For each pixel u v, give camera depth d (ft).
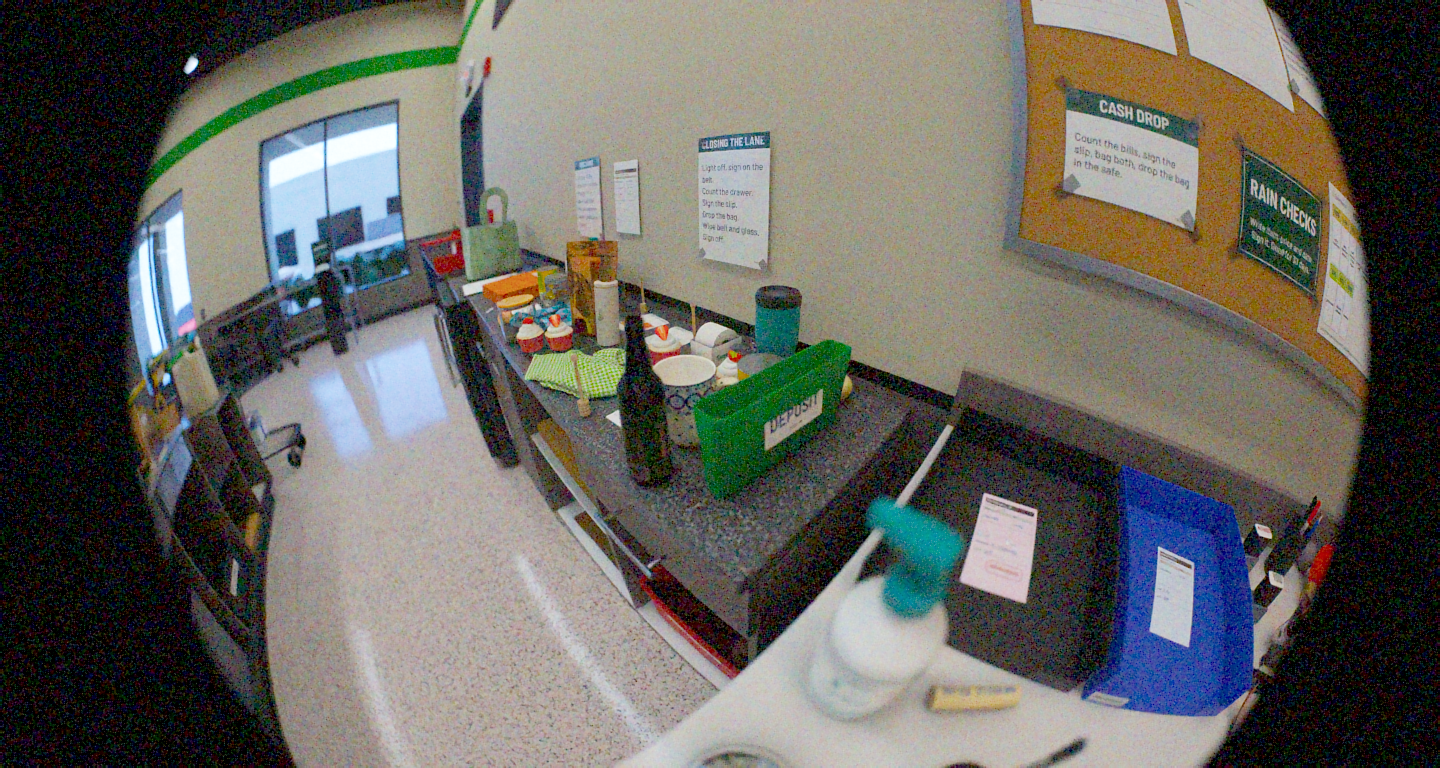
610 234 3.939
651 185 3.214
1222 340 0.779
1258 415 0.595
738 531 1.355
